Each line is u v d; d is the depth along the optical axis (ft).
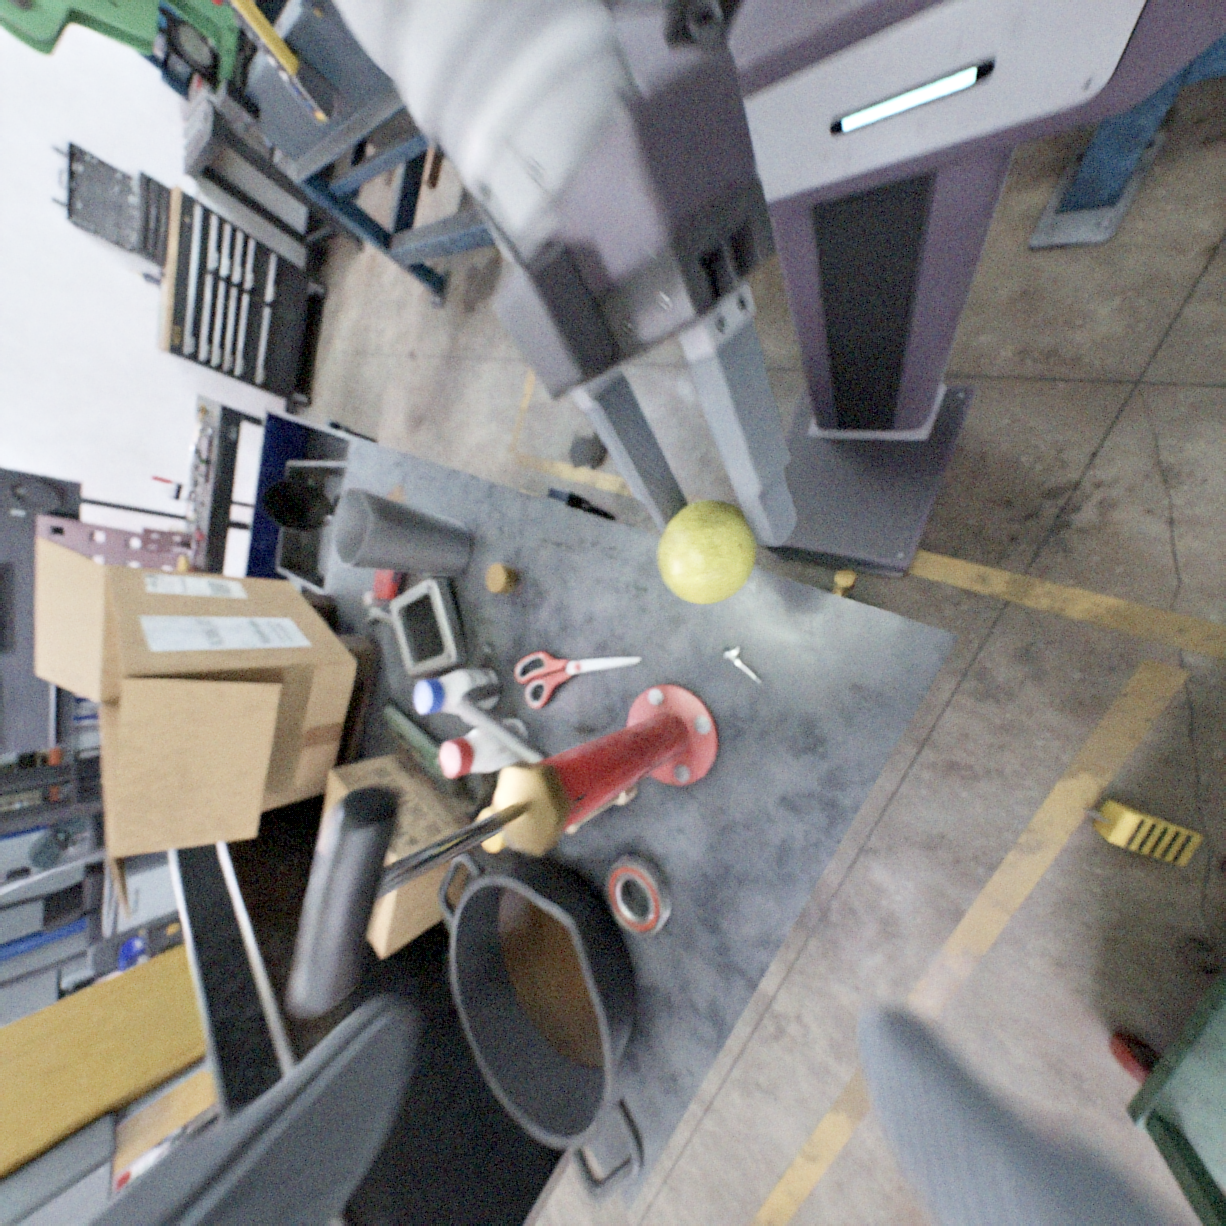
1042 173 3.125
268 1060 2.333
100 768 13.700
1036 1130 0.179
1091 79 0.505
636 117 0.292
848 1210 3.778
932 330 1.943
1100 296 2.939
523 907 1.696
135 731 1.681
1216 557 2.625
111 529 8.568
